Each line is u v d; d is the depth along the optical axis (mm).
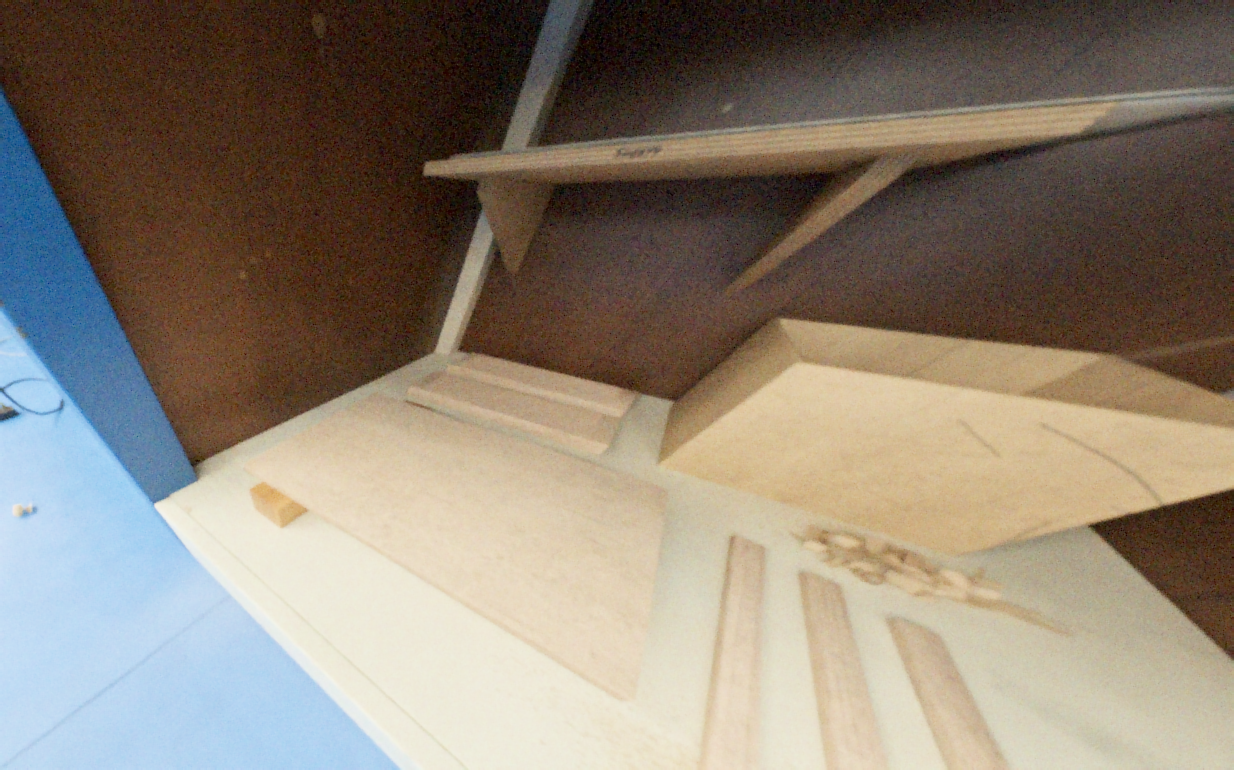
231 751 286
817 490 310
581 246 472
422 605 249
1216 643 225
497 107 388
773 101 321
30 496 543
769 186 349
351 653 222
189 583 415
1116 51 232
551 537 242
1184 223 248
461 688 206
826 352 370
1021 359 304
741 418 312
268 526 311
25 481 574
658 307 458
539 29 362
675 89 351
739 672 206
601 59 370
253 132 232
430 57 292
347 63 248
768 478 327
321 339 413
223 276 278
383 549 235
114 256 218
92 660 345
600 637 186
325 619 241
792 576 267
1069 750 181
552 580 214
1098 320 286
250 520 318
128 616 382
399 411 394
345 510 265
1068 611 243
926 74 274
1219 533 252
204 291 274
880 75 285
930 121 169
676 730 189
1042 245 283
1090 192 261
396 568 274
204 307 282
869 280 344
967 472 251
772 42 305
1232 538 246
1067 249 278
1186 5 215
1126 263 267
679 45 336
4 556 449
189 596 401
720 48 323
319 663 217
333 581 265
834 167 280
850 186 229
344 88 257
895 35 272
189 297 268
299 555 285
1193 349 270
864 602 249
